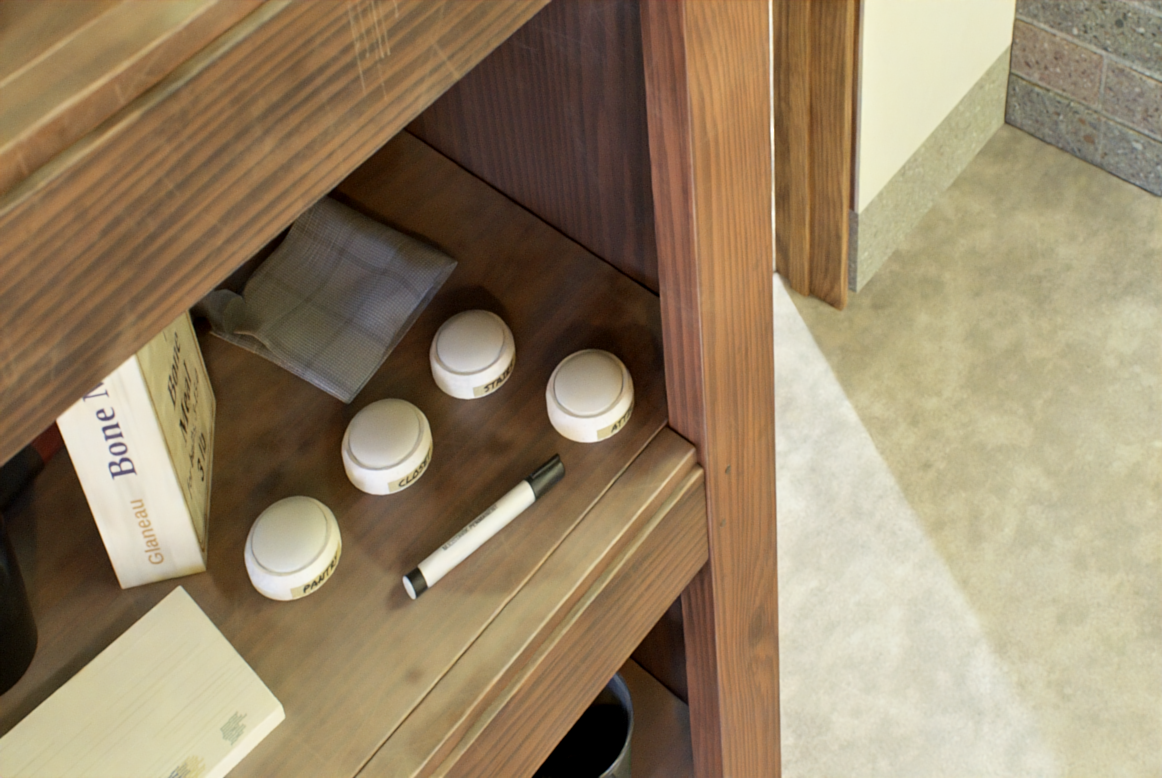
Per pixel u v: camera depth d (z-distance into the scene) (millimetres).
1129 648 2300
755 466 1258
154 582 1153
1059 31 2855
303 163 759
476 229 1361
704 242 1076
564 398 1197
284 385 1265
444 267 1320
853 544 2456
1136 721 2226
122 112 676
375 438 1186
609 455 1188
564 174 1309
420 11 786
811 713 2276
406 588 1122
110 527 1113
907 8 2572
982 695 2271
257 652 1106
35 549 1183
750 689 1405
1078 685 2269
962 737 2232
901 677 2301
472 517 1163
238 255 747
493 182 1396
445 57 812
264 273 1337
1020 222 2871
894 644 2336
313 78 746
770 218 1138
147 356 1068
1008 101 3010
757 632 1374
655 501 1164
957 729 2241
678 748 1578
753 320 1171
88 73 666
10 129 646
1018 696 2265
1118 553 2404
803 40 2498
